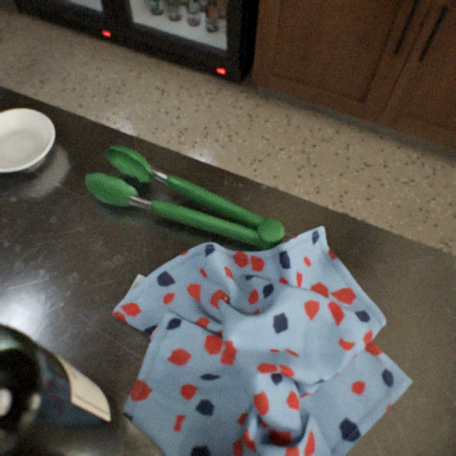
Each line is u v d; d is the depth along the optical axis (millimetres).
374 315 402
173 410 359
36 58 1909
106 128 521
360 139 1697
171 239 447
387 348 394
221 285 408
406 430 360
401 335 400
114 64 1895
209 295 416
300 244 424
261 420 356
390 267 434
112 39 1902
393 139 1699
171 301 399
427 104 1453
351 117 1711
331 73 1514
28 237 446
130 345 393
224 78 1806
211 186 481
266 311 368
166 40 1729
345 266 434
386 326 404
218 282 408
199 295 415
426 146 1670
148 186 480
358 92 1530
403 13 1243
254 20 1649
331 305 387
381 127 1688
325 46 1440
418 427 361
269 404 333
